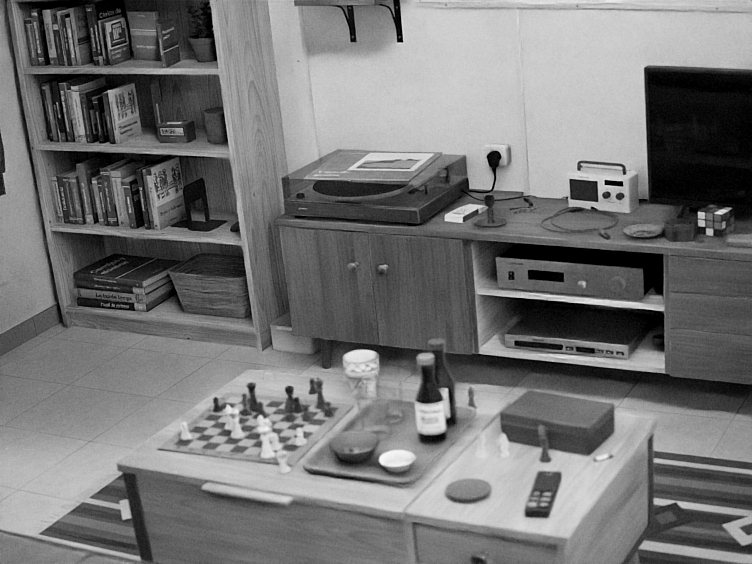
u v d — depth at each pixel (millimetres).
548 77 4182
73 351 4808
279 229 4299
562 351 4086
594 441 2943
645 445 3053
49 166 4839
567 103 4190
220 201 4855
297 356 4624
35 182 4890
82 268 5004
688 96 3827
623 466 2888
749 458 3705
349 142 4566
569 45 4113
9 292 4831
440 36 4279
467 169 4423
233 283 4670
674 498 3530
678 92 3836
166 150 4530
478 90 4298
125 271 4934
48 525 3638
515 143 4316
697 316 3820
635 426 3048
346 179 4150
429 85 4362
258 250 4598
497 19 4176
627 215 4063
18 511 3722
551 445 2970
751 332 3769
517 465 2920
